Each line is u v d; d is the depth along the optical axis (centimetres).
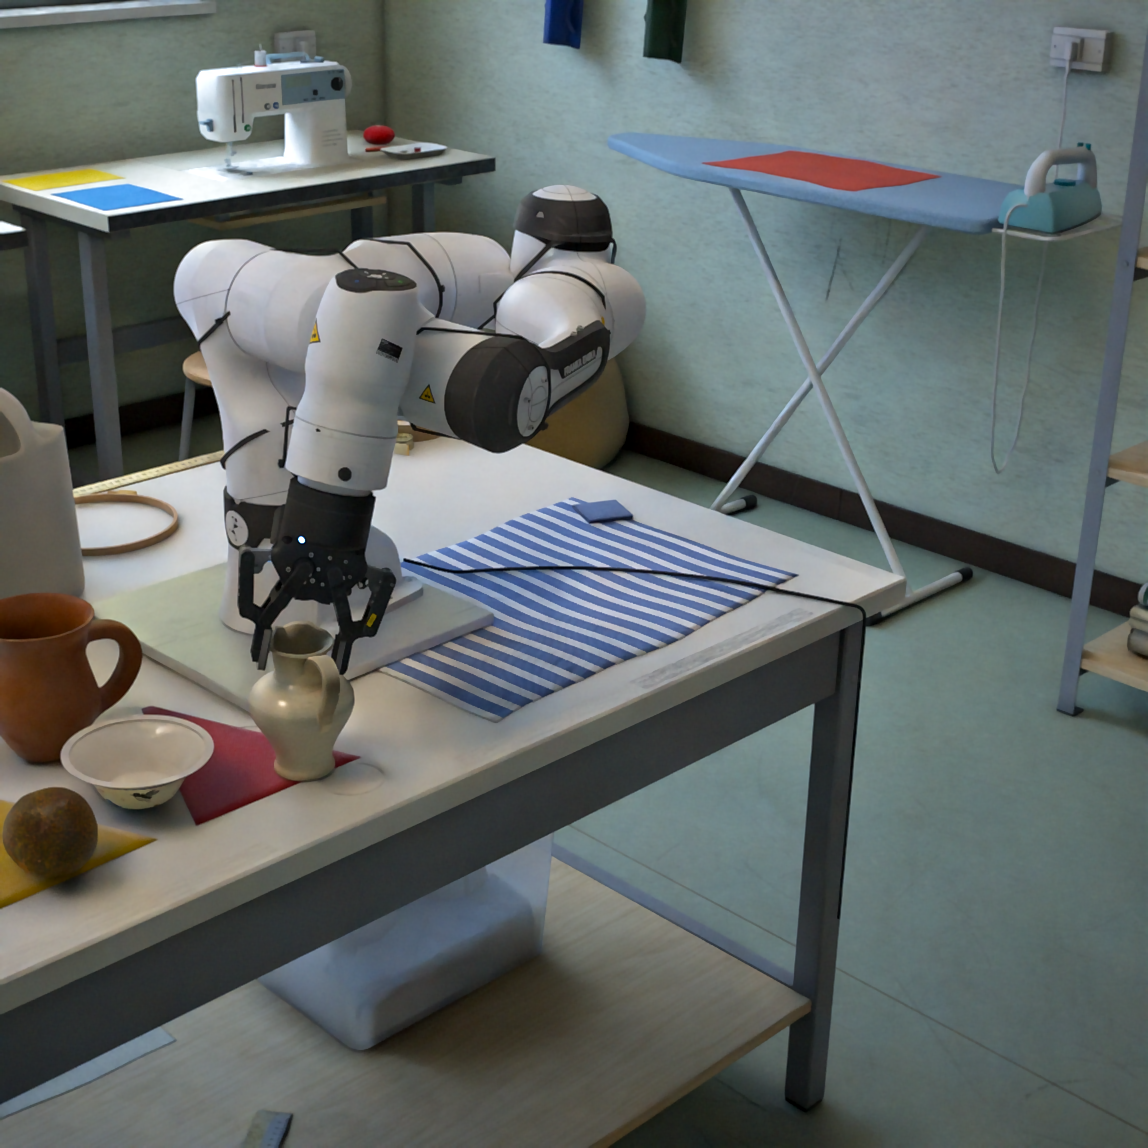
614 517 222.8
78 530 196.7
